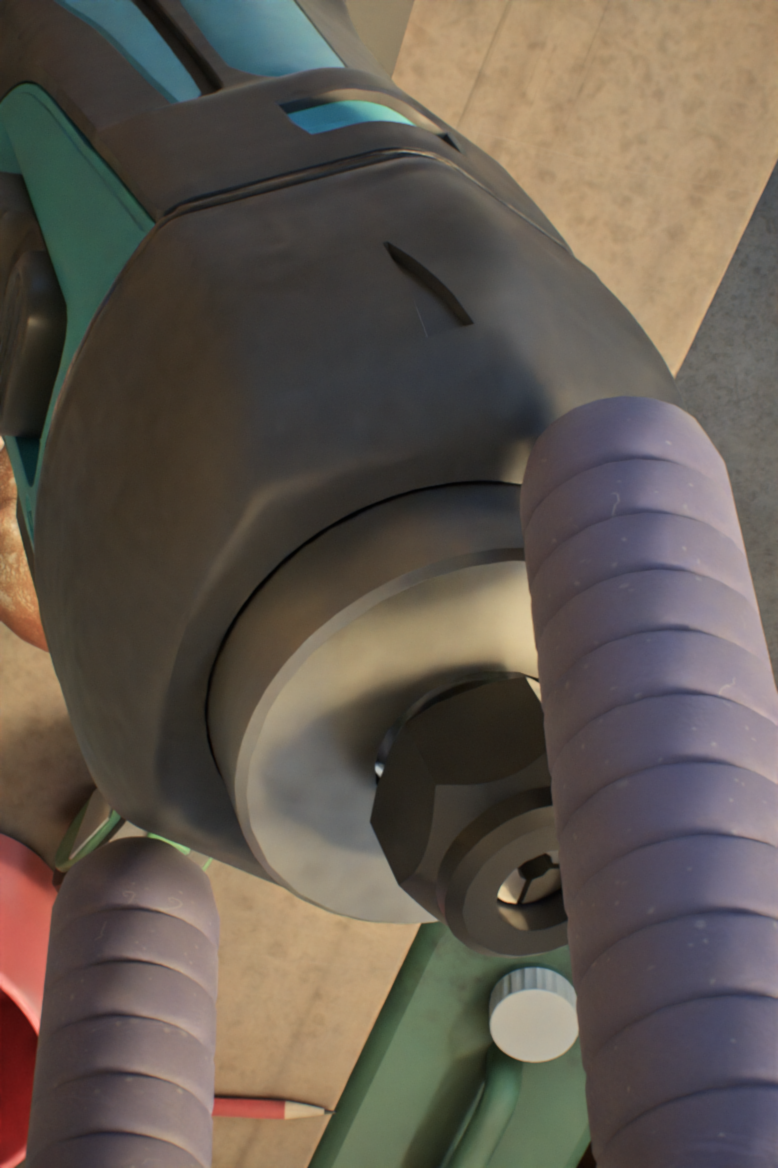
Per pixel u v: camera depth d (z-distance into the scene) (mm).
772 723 136
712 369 1531
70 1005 185
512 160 630
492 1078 1339
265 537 169
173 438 173
